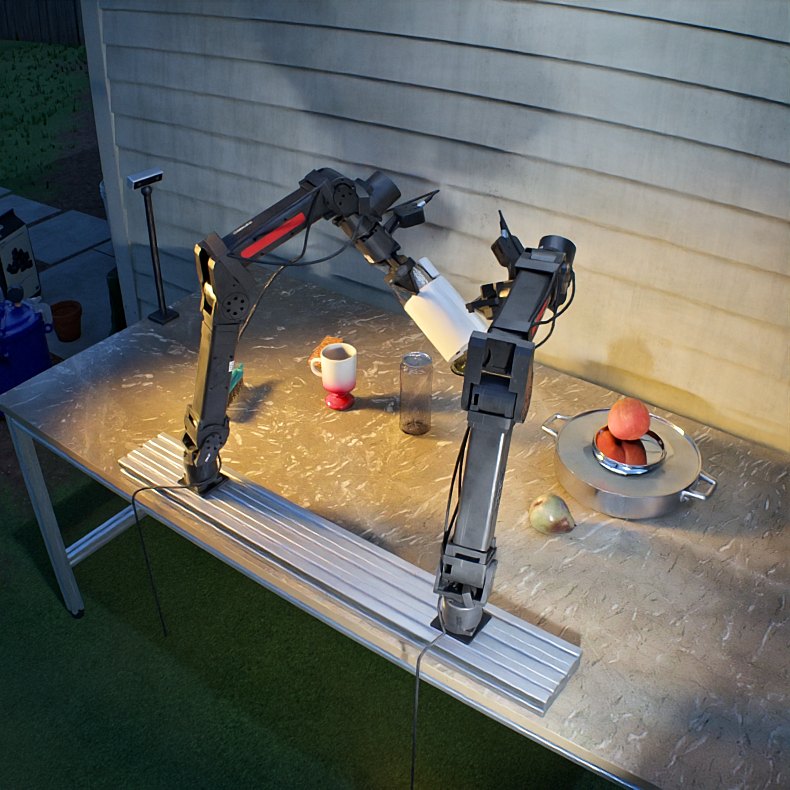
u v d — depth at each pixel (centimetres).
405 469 166.0
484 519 118.3
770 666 123.8
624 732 115.0
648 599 136.8
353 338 208.2
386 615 129.4
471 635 125.0
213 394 144.7
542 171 185.1
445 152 197.5
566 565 143.9
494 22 173.9
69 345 350.3
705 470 165.4
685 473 155.5
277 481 162.6
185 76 234.8
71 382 191.2
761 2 140.3
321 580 135.6
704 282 174.0
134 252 289.1
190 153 248.5
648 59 158.3
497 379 113.6
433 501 158.1
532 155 183.8
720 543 147.7
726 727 114.7
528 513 155.2
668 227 173.1
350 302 223.9
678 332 183.0
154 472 158.8
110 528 225.6
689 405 190.3
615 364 196.5
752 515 153.8
